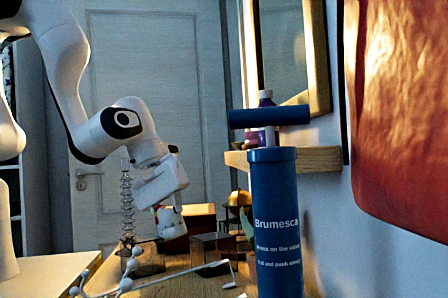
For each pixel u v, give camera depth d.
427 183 0.206
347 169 0.573
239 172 2.420
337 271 0.643
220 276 0.851
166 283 0.828
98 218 2.183
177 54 2.337
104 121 0.928
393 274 0.455
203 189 2.343
